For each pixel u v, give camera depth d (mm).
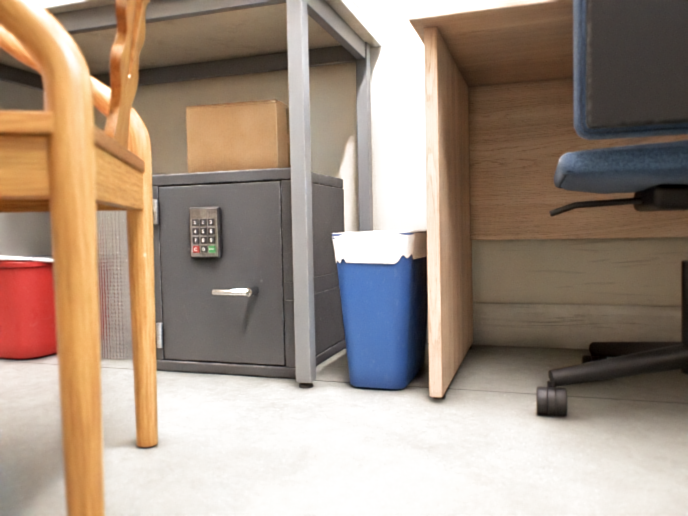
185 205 1444
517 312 1688
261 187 1381
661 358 1059
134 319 948
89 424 569
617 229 1547
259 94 1917
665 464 851
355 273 1253
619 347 1234
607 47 856
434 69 1138
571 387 1259
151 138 2048
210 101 1973
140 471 867
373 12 1791
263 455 918
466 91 1600
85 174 561
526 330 1683
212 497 778
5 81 1910
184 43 1714
